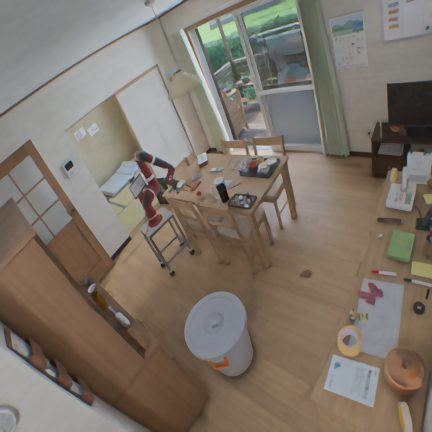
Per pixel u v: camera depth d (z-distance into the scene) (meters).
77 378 1.199
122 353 1.472
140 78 4.248
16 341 0.954
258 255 3.092
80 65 3.470
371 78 2.796
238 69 6.340
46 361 1.089
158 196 4.844
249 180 2.832
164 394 1.764
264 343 2.318
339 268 2.502
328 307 2.282
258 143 3.230
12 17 0.793
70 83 3.415
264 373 2.124
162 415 1.775
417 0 2.091
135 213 5.118
